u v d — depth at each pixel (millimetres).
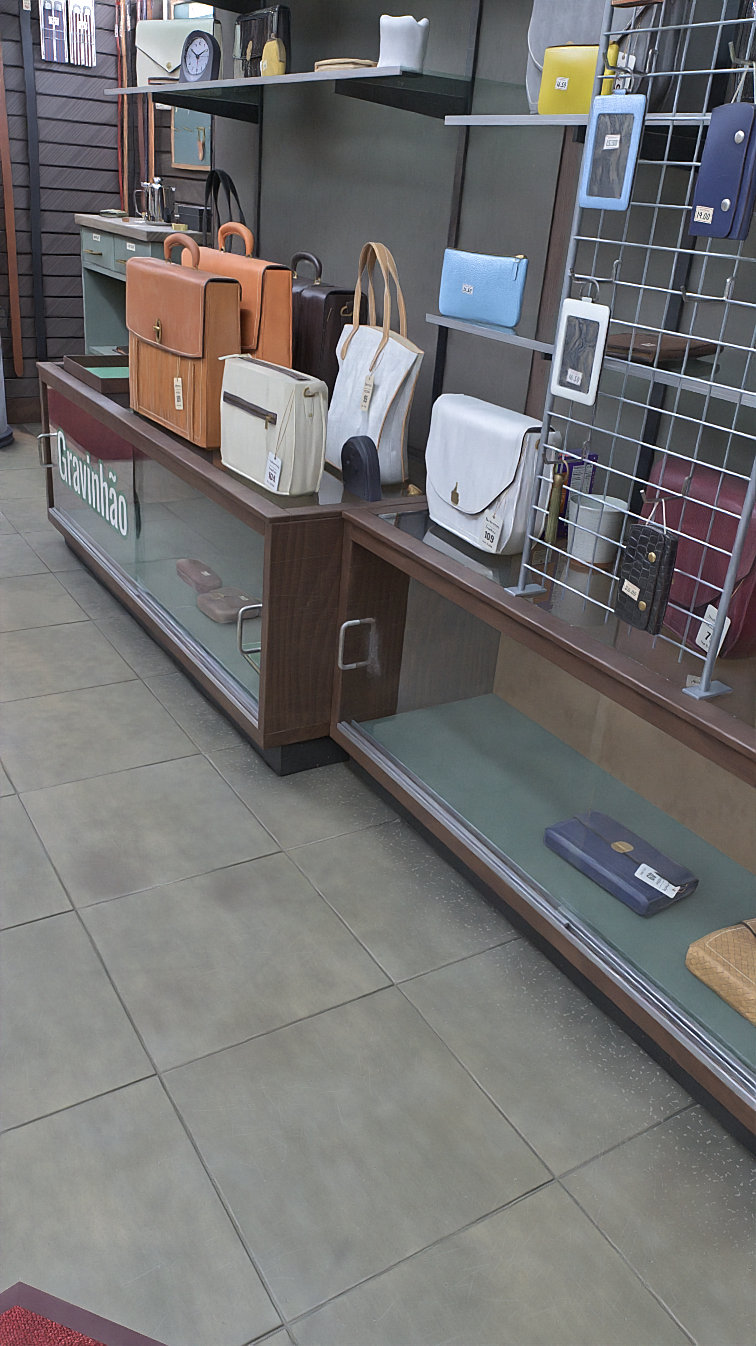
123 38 3565
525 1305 984
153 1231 1023
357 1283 991
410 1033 1289
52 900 1466
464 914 1510
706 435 1440
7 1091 1161
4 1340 913
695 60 1355
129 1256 997
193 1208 1049
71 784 1741
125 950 1385
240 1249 1013
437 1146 1140
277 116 2322
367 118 2021
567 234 1607
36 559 2697
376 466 1670
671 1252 1047
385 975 1380
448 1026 1305
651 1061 1279
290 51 2010
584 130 1244
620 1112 1203
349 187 2117
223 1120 1149
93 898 1477
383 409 1710
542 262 1665
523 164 1666
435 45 1806
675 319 1443
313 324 1986
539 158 1632
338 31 2058
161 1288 971
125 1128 1129
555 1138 1163
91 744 1866
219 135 2588
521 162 1669
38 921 1423
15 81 3565
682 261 1417
